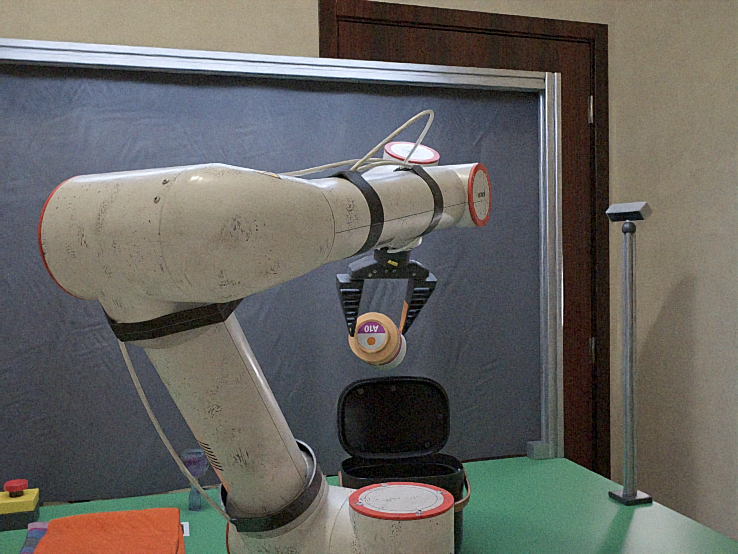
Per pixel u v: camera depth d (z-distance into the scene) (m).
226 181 0.570
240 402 0.717
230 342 0.696
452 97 1.715
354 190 0.658
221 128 1.565
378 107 1.668
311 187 0.604
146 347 0.664
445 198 0.825
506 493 1.503
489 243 1.757
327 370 1.645
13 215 1.455
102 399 1.500
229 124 1.569
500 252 1.764
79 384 1.491
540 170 1.756
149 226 0.571
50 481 1.493
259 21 2.147
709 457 2.170
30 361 1.476
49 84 1.466
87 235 0.603
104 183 0.620
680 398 2.278
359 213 0.647
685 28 2.220
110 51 1.446
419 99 1.689
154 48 1.469
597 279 2.520
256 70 1.528
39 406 1.484
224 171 0.581
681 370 2.271
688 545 1.225
